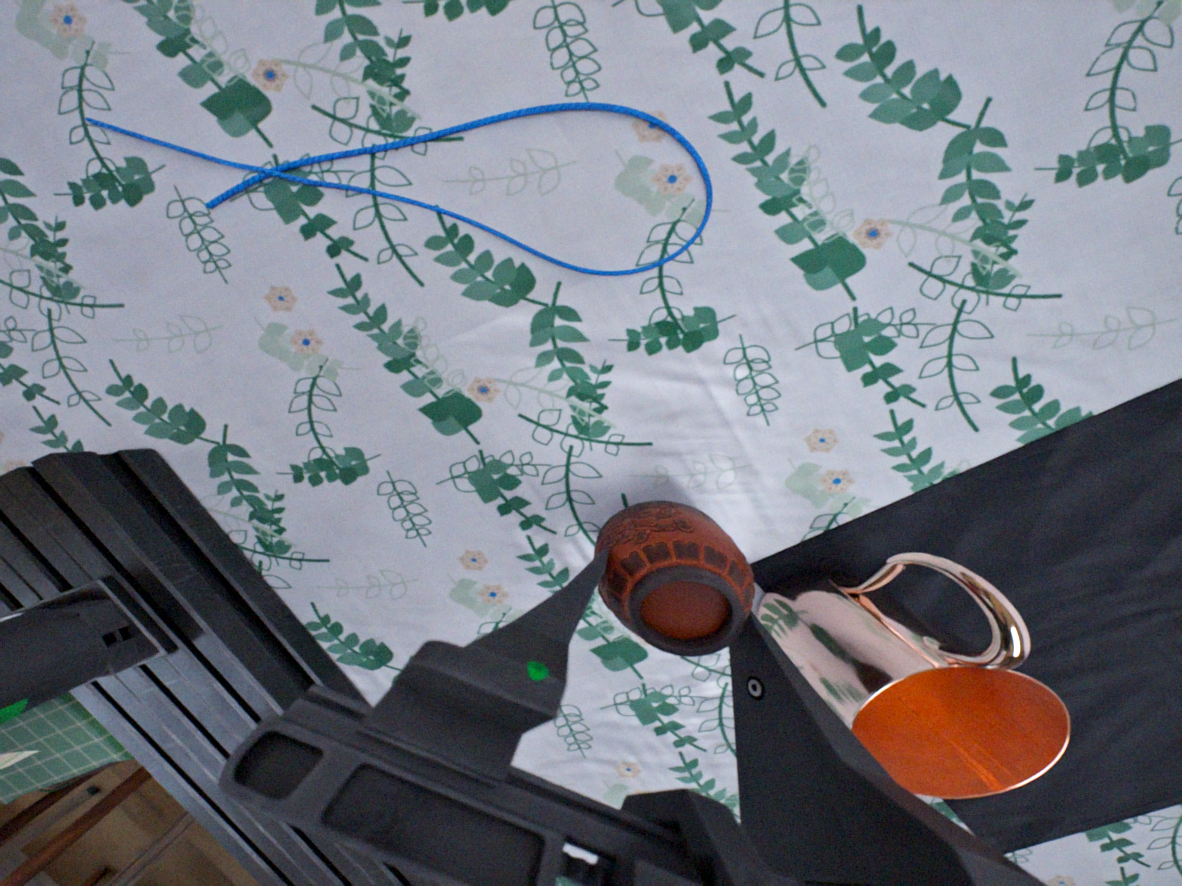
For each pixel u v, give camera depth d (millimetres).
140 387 201
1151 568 192
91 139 178
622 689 223
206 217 182
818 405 185
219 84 170
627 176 169
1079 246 166
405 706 57
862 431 186
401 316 187
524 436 195
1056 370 176
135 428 206
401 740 54
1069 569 194
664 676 220
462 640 222
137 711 194
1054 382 177
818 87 159
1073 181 161
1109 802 221
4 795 612
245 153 175
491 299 183
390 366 192
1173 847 225
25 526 175
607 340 184
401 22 162
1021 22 151
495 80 165
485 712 58
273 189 178
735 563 116
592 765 235
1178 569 191
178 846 1297
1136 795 219
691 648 104
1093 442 181
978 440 184
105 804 539
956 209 165
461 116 168
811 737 86
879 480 191
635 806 71
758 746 97
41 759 593
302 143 173
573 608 90
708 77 160
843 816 73
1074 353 175
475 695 55
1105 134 157
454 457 200
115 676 190
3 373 203
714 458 193
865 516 194
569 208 173
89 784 1260
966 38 153
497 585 213
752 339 180
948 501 190
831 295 175
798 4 154
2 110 177
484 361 189
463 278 182
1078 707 209
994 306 172
